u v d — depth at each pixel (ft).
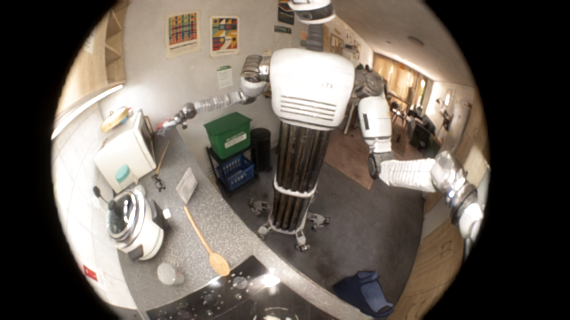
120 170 1.214
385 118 1.151
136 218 0.842
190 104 2.031
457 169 0.210
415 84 10.756
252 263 1.125
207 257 1.136
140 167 1.729
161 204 1.533
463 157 1.386
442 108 5.464
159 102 2.773
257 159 5.206
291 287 0.947
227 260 1.142
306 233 4.149
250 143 4.862
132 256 0.615
